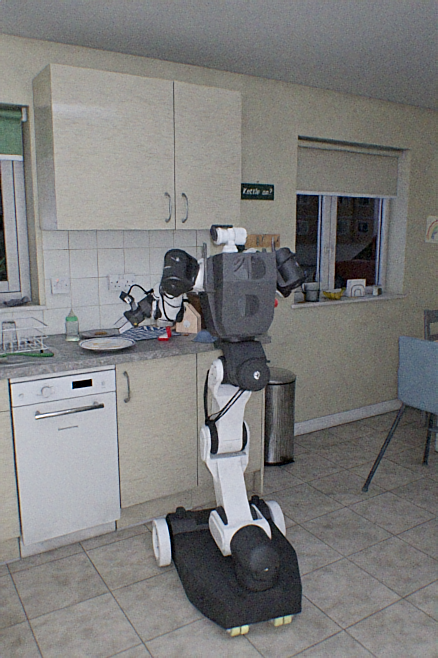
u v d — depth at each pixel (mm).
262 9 2217
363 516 2770
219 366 2019
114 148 2515
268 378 1895
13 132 2662
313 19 2322
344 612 2068
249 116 3250
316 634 1954
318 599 2143
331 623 2009
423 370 2764
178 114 2655
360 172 3917
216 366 2022
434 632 1956
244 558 1906
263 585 1907
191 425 2688
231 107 2803
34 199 2679
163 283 1928
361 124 3728
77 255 2831
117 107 2491
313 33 2493
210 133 2764
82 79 2388
